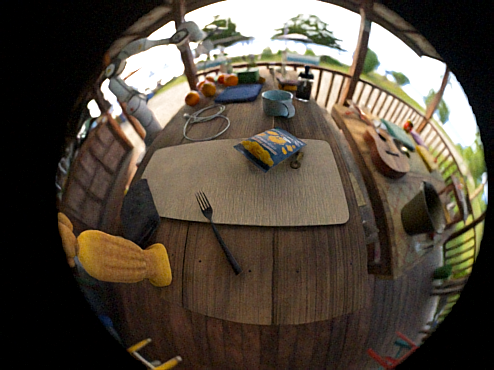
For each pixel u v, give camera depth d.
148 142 0.591
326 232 0.225
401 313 0.421
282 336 0.543
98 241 0.051
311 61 4.487
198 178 0.279
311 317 0.150
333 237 0.220
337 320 0.576
